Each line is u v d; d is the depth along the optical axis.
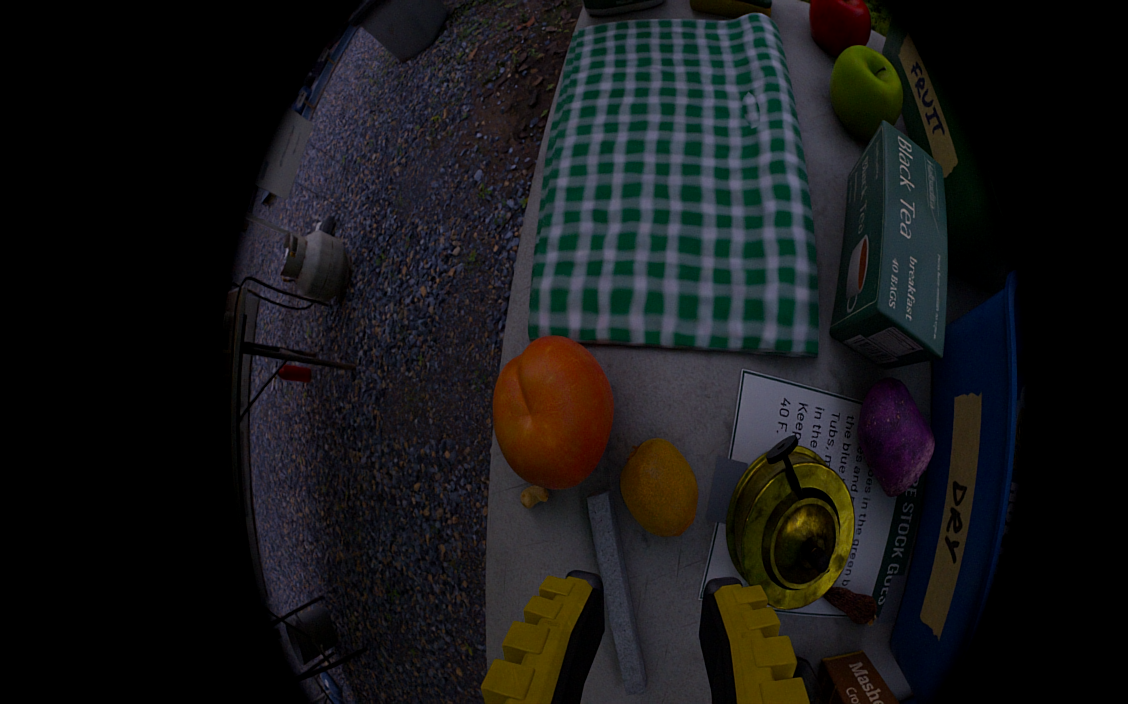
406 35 1.193
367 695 1.250
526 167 1.115
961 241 0.147
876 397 0.176
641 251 0.241
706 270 0.231
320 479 1.339
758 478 0.204
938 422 0.176
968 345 0.139
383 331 1.231
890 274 0.141
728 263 0.226
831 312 0.216
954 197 0.143
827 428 0.212
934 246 0.133
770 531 0.216
